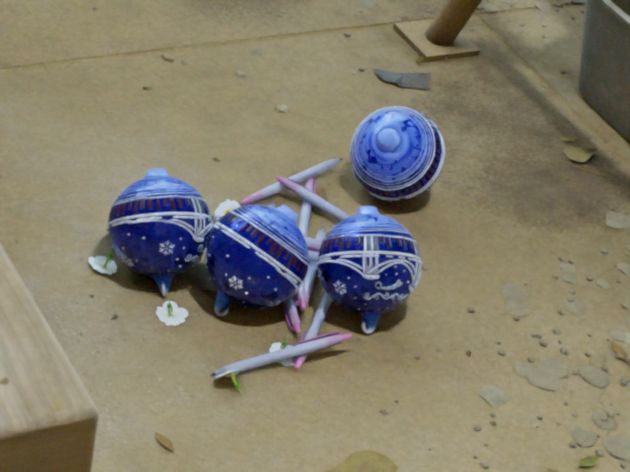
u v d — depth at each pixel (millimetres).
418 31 2182
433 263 1811
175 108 1954
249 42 2103
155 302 1678
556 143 2046
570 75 2183
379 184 1842
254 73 2045
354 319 1713
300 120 1982
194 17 2123
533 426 1635
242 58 2067
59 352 442
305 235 1809
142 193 1656
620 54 2041
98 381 1574
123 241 1658
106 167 1840
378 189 1849
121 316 1652
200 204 1672
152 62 2023
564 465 1599
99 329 1631
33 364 436
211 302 1693
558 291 1813
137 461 1502
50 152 1843
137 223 1647
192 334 1650
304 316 1703
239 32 2114
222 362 1626
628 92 2048
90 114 1914
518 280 1815
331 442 1567
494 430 1620
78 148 1858
